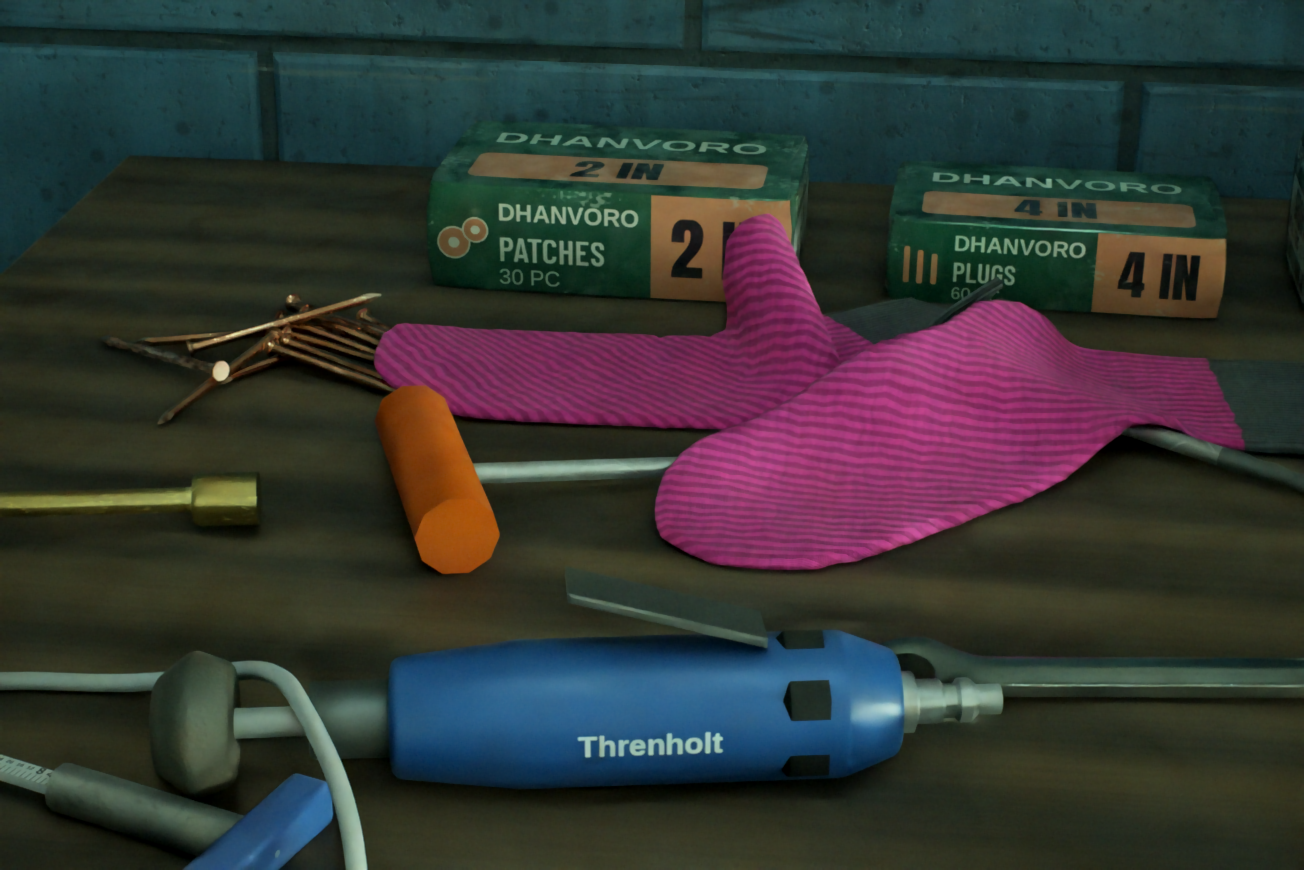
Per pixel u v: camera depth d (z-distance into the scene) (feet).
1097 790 1.872
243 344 2.774
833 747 1.821
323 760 1.755
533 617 2.138
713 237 2.886
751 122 3.404
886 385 2.461
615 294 2.936
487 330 2.784
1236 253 3.128
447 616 2.138
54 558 2.240
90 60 3.463
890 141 3.396
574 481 2.419
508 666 1.814
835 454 2.417
